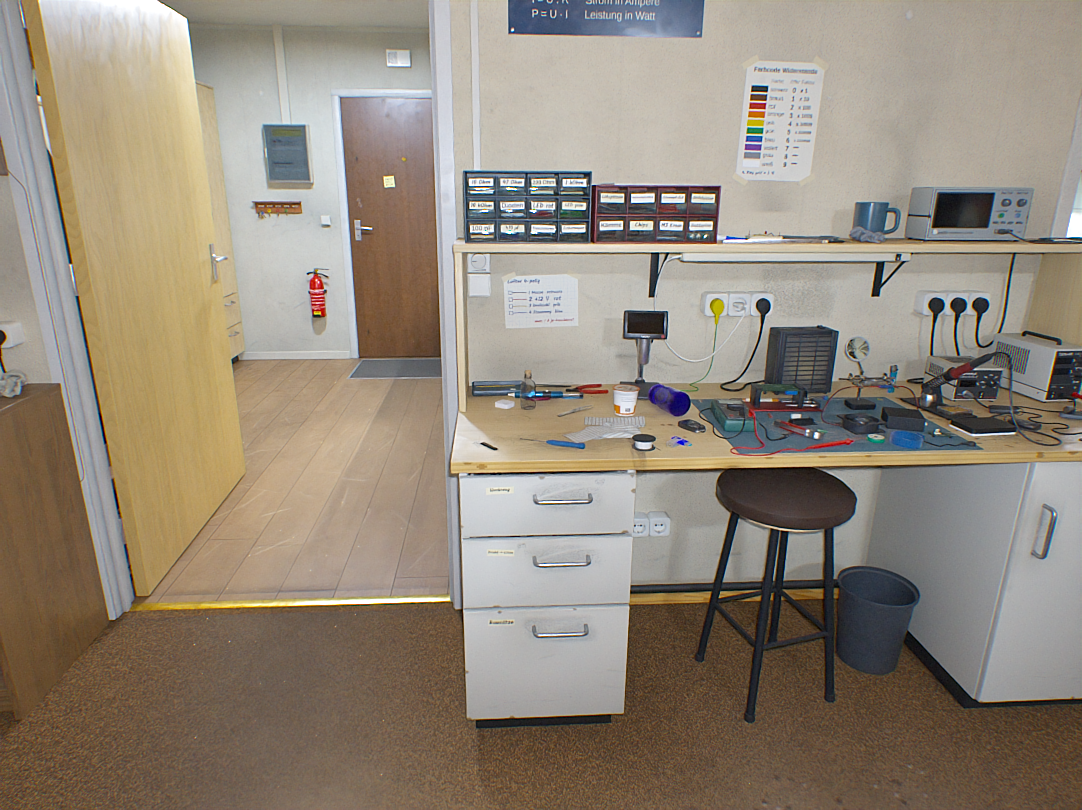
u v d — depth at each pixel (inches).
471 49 68.36
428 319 216.02
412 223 207.09
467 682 63.51
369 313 214.34
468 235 68.97
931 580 74.96
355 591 91.39
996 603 65.38
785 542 75.16
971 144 74.60
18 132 68.62
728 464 57.79
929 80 72.38
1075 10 71.20
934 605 74.51
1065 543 62.96
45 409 73.04
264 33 189.14
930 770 63.58
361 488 122.91
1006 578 64.03
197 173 109.02
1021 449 59.63
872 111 72.96
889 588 79.18
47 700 71.65
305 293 210.71
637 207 66.34
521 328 77.62
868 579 80.20
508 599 61.15
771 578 66.28
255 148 197.67
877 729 68.40
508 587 60.78
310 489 122.39
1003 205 69.01
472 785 61.70
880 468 85.66
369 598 89.64
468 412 68.73
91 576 80.93
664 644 81.05
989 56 72.03
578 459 56.92
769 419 66.85
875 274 78.05
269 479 126.51
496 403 70.36
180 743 66.19
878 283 78.39
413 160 201.81
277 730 67.84
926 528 75.72
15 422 68.44
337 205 203.66
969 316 80.43
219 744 66.09
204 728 68.05
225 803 59.75
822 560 89.13
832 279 78.12
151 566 90.46
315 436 148.66
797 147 73.53
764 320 76.46
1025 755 65.33
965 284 79.25
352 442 145.26
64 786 61.36
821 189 75.06
